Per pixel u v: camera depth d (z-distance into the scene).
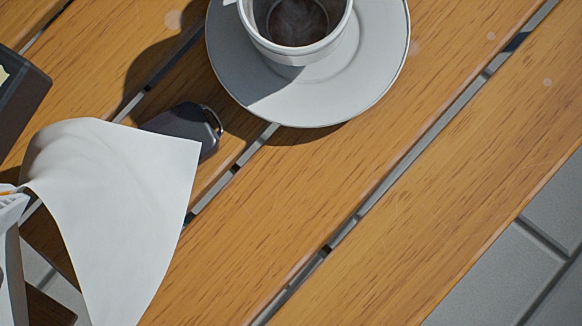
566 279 1.518
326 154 0.821
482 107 0.823
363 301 0.803
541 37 0.830
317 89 0.821
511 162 0.816
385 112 0.825
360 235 0.811
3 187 0.636
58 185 0.657
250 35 0.780
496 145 0.818
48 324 1.072
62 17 0.844
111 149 0.769
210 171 0.821
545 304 1.514
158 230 0.763
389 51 0.820
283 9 0.826
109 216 0.706
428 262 0.806
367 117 0.825
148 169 0.795
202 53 0.836
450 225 0.810
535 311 1.512
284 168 0.820
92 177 0.698
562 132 0.819
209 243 0.813
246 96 0.817
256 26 0.816
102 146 0.759
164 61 0.842
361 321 0.801
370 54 0.823
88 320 1.529
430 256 0.807
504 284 1.520
